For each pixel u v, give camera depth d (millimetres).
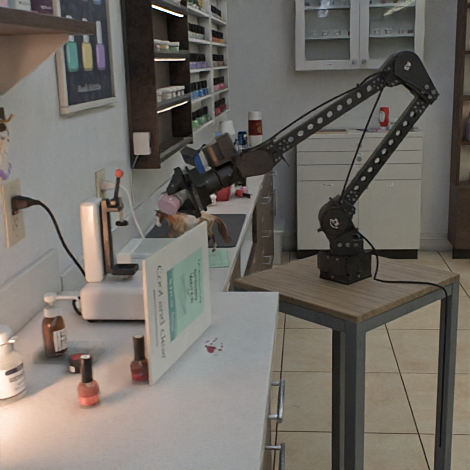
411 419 2773
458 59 4716
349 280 1693
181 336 1210
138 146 2232
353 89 1624
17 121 1386
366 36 4661
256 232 3155
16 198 1337
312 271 1805
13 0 1124
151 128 2245
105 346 1263
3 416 1019
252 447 920
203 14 3434
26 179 1429
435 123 4952
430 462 2476
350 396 1537
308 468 2459
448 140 4972
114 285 1374
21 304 1356
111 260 1400
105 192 1975
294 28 4880
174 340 1181
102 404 1047
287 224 5214
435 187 5058
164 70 2774
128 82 2217
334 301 1578
